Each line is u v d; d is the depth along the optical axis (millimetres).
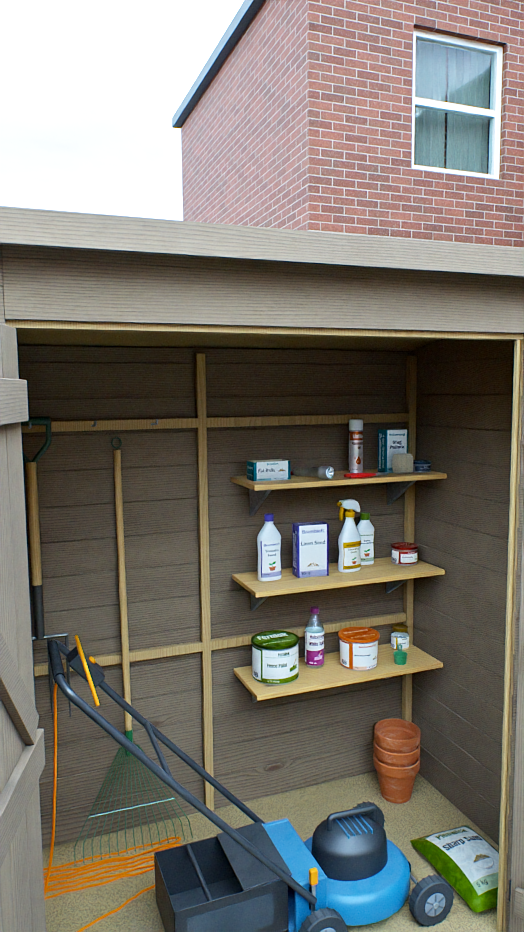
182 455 2432
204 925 1859
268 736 2667
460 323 1726
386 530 2766
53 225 1295
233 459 2503
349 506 2500
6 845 1139
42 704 2344
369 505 2727
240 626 2576
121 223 1341
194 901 2070
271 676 2391
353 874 2059
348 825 2134
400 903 2061
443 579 2617
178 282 1464
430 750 2757
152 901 2146
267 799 2679
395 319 1658
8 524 1255
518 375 1826
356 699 2795
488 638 2378
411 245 1576
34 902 1384
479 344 2349
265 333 1558
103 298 1410
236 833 1817
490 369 2302
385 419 2678
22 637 1334
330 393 2617
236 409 2485
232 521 2526
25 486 2251
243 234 1430
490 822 2423
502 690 2326
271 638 2464
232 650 2579
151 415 2377
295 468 2465
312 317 1580
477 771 2475
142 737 2482
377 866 2091
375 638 2507
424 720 2783
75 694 1626
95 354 2290
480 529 2398
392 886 2050
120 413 2338
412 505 2762
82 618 2362
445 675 2636
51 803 2391
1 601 1203
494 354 2284
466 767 2536
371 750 2847
